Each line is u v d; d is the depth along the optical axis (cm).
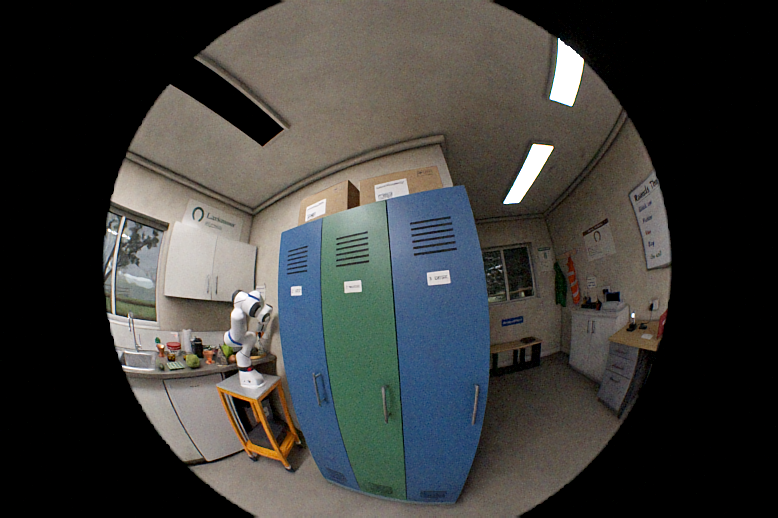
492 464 46.7
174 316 64.9
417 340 49.9
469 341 44.8
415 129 100.0
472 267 48.3
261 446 52.2
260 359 108.5
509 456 46.8
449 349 46.3
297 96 59.7
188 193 81.9
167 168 43.7
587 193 99.8
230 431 47.7
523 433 64.4
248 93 40.1
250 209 165.5
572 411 48.1
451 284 49.6
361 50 37.6
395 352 51.3
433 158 107.3
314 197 87.7
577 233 140.6
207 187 101.9
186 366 46.2
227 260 117.9
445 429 40.0
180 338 65.1
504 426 85.8
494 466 43.7
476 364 42.6
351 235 63.6
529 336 206.6
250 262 145.0
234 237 147.5
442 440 38.9
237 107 44.9
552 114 51.0
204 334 94.1
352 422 50.7
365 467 43.3
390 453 42.8
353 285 59.9
